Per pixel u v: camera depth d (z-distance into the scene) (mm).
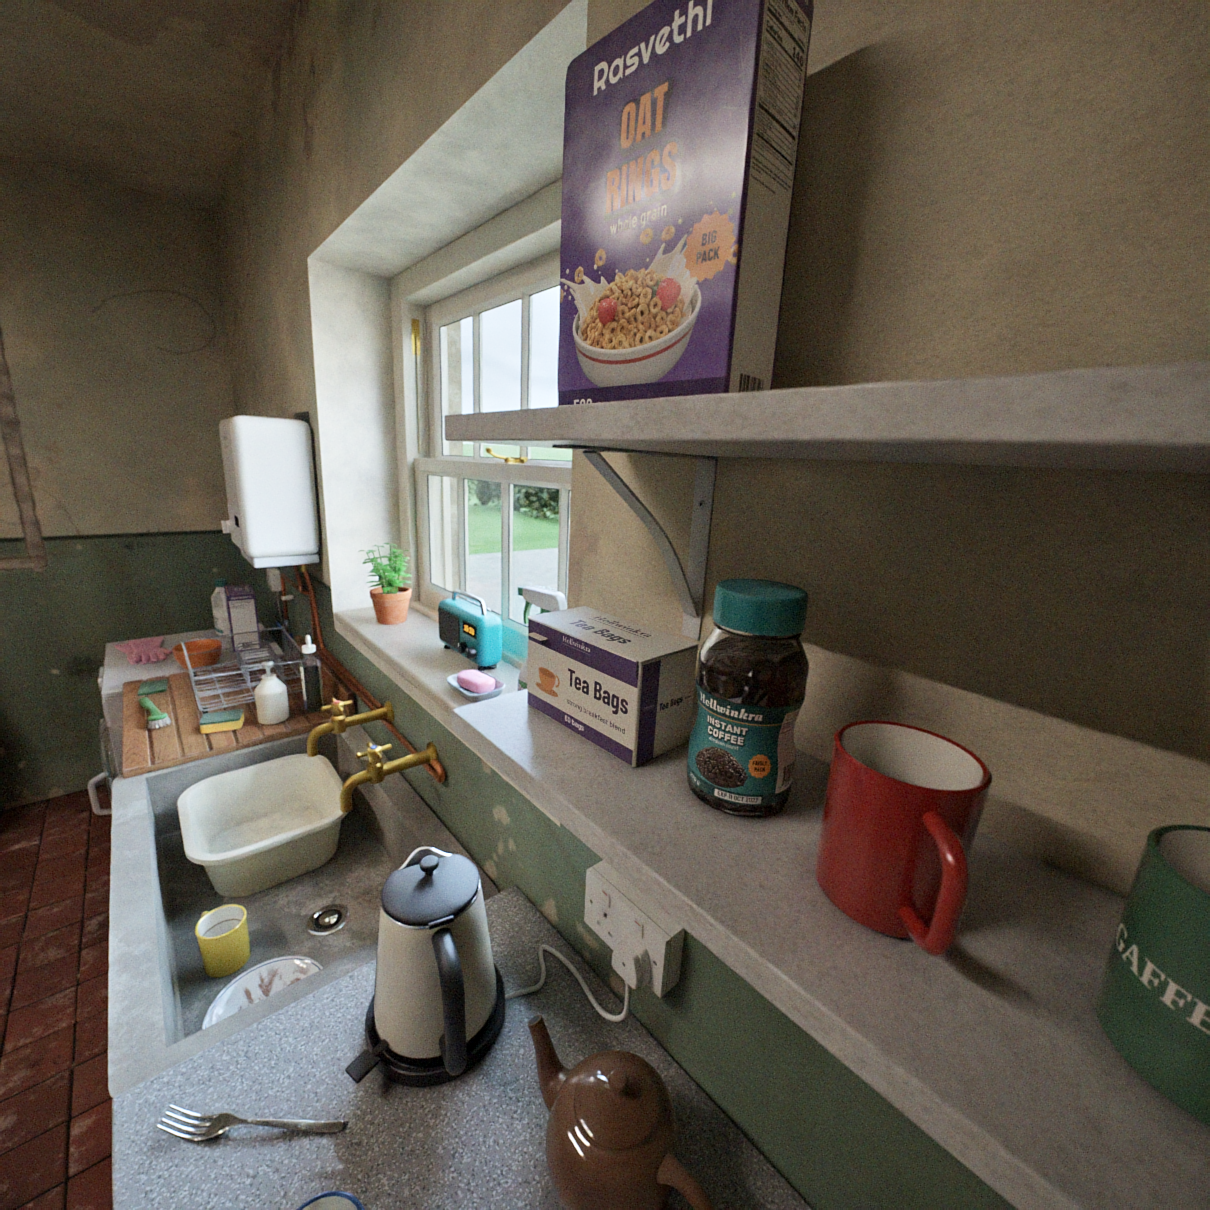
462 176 971
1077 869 346
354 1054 664
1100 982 251
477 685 1095
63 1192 1153
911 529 396
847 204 399
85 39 1374
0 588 2211
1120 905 320
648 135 389
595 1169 484
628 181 408
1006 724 366
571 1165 492
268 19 1300
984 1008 253
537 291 1193
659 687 445
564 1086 551
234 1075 631
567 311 476
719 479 520
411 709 1251
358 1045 674
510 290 1244
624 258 421
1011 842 373
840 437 211
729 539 520
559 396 501
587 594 698
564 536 1147
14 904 1882
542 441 372
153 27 1331
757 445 272
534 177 964
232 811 1360
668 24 365
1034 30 307
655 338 412
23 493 2197
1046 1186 188
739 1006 588
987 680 372
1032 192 319
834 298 416
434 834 1139
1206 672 291
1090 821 338
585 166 437
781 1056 552
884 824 277
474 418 424
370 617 1620
